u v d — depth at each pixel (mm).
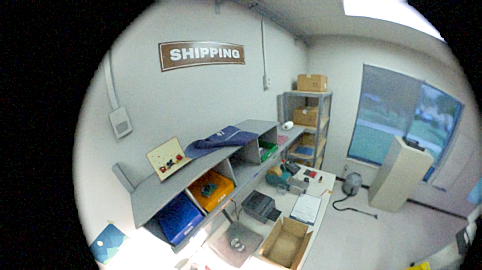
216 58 518
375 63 1085
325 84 1349
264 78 931
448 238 778
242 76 748
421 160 1054
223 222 981
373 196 1856
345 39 1078
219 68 572
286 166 1462
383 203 1747
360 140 1880
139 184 348
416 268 432
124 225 274
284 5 540
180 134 525
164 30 197
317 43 1305
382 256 1173
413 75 822
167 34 223
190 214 480
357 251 1348
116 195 250
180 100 461
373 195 1871
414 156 1105
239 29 521
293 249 787
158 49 235
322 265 1283
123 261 209
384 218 1678
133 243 303
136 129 309
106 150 193
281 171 1284
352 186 2017
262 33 684
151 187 337
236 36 539
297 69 1406
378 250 1268
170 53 295
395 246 1221
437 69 505
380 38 775
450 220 1015
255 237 838
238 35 545
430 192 1401
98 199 157
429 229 1164
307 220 979
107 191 206
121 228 255
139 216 227
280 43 926
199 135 633
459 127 604
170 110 433
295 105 1674
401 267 918
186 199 548
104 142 178
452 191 1001
